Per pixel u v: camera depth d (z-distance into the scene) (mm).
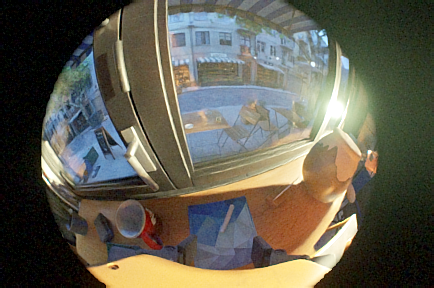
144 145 147
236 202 249
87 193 187
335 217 533
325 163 138
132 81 80
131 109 103
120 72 59
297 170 296
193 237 83
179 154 179
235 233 189
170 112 132
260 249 53
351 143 75
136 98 97
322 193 139
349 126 558
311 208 183
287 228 169
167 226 206
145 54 64
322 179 142
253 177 302
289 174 291
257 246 62
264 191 263
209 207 244
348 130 604
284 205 219
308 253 179
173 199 264
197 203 256
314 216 160
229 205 244
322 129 267
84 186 174
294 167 308
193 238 80
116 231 161
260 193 261
